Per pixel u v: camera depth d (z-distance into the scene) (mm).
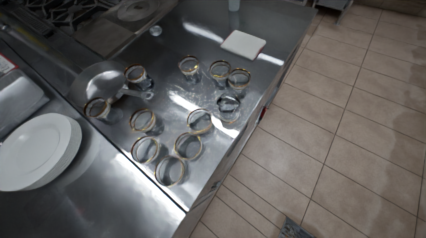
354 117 1367
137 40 783
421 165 1149
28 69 760
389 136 1265
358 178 1150
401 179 1121
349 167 1189
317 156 1248
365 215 1047
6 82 703
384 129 1295
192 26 793
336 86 1529
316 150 1270
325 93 1504
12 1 1168
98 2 1007
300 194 1138
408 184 1103
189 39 747
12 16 1056
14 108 648
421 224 998
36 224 437
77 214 439
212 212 1139
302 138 1326
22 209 459
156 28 764
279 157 1272
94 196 456
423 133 1251
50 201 462
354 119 1358
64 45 840
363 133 1296
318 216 1068
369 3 2027
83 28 868
